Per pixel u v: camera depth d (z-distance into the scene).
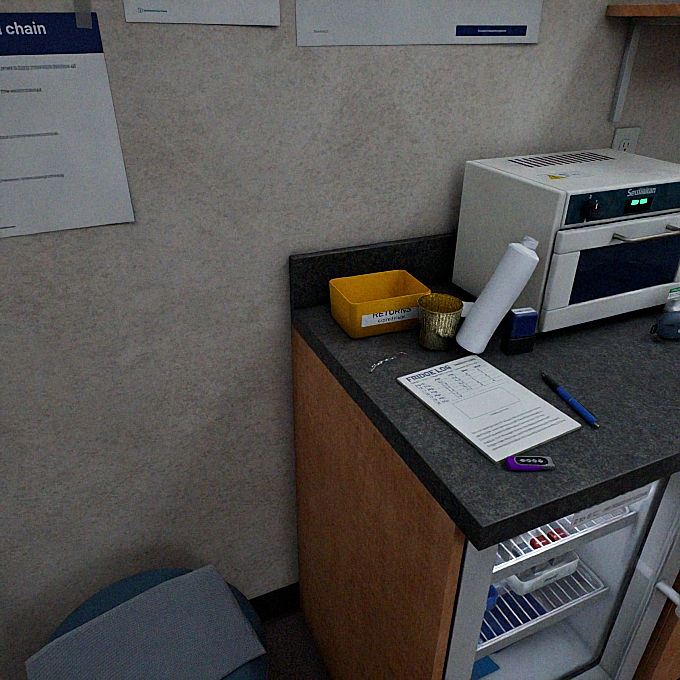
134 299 0.942
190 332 1.010
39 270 0.862
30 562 1.083
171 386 1.042
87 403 0.989
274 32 0.852
